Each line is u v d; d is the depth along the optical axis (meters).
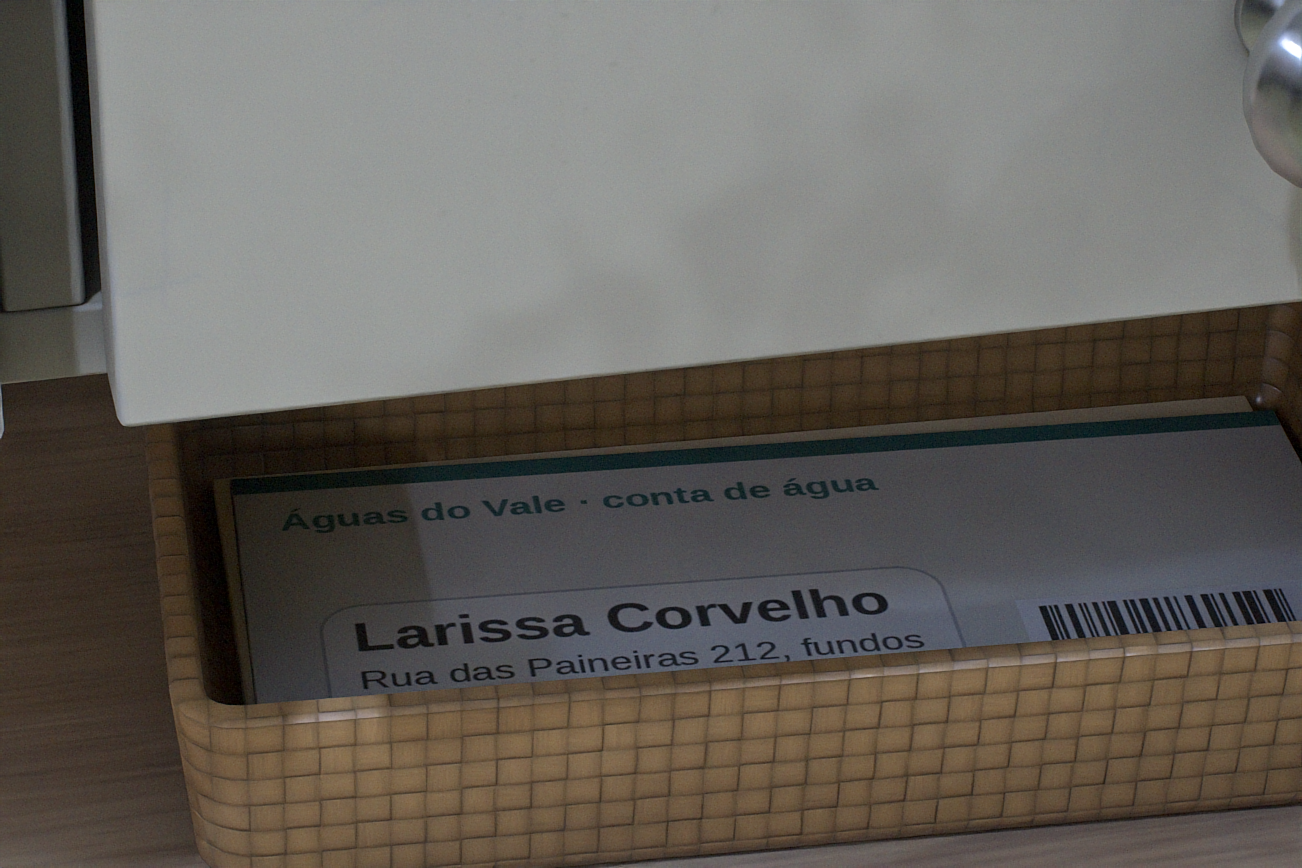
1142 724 0.702
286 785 0.678
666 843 0.702
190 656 0.683
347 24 0.516
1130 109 0.553
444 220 0.536
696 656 0.740
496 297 0.545
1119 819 0.722
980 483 0.792
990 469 0.796
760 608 0.754
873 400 0.812
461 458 0.801
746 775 0.694
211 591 0.763
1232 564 0.770
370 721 0.671
